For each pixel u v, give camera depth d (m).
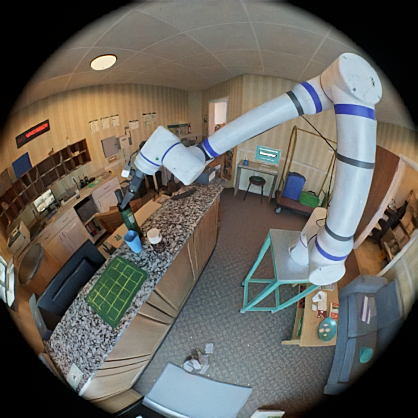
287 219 2.360
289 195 2.344
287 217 2.405
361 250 1.560
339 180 0.234
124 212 0.515
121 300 0.389
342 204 0.241
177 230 0.706
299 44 0.333
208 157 0.479
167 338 0.937
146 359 0.596
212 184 1.101
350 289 0.824
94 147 1.590
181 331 1.017
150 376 0.541
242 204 2.705
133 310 0.371
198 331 1.029
